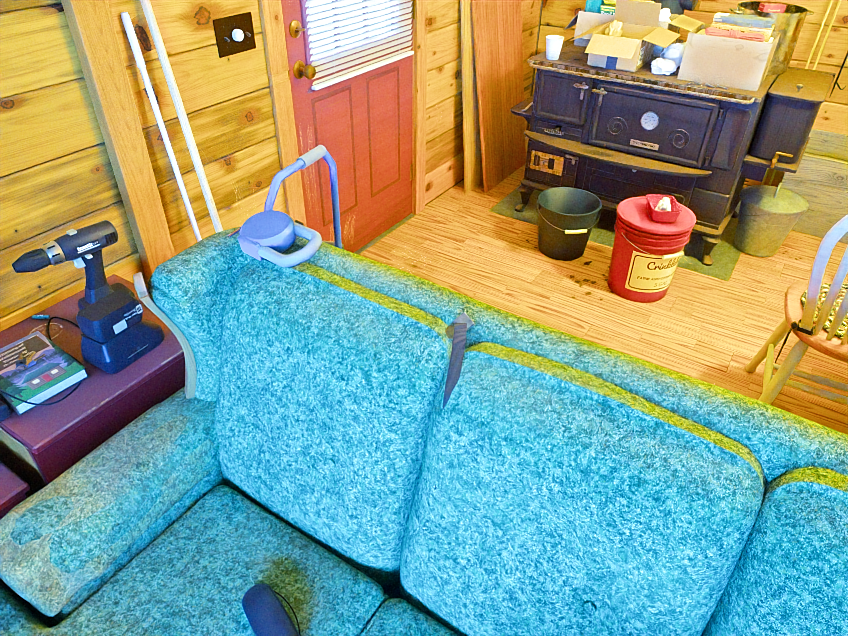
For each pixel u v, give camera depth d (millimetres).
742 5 2775
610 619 946
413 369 1067
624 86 2771
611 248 3080
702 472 868
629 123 2824
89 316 1397
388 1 2538
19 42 1489
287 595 1140
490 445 978
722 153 2686
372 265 1231
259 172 2295
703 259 2957
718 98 2502
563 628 981
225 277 1303
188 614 1109
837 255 3046
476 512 1034
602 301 2709
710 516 846
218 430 1329
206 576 1167
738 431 901
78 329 1590
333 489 1185
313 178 2563
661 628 901
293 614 1113
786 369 1874
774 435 885
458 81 3284
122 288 1635
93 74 1618
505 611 1036
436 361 1075
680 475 873
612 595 935
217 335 1318
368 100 2688
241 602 1126
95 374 1449
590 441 926
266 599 1088
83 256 1510
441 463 1043
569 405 961
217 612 1112
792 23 2592
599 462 911
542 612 994
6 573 1069
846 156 3313
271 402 1227
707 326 2571
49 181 1660
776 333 2161
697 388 953
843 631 767
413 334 1092
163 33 1791
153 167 1912
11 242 1631
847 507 801
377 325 1118
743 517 844
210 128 2043
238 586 1152
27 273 1694
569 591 975
